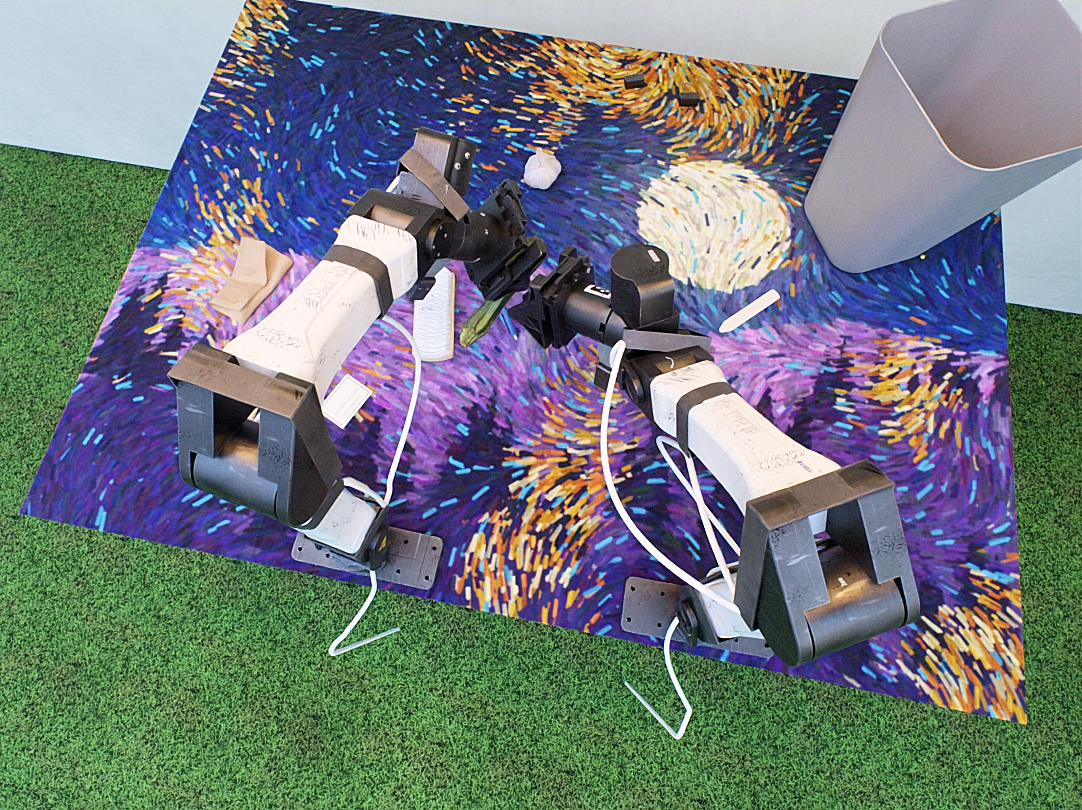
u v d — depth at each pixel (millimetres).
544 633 1597
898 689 728
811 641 369
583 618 756
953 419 829
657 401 527
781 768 1496
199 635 1605
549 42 1040
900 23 671
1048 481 1705
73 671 1581
